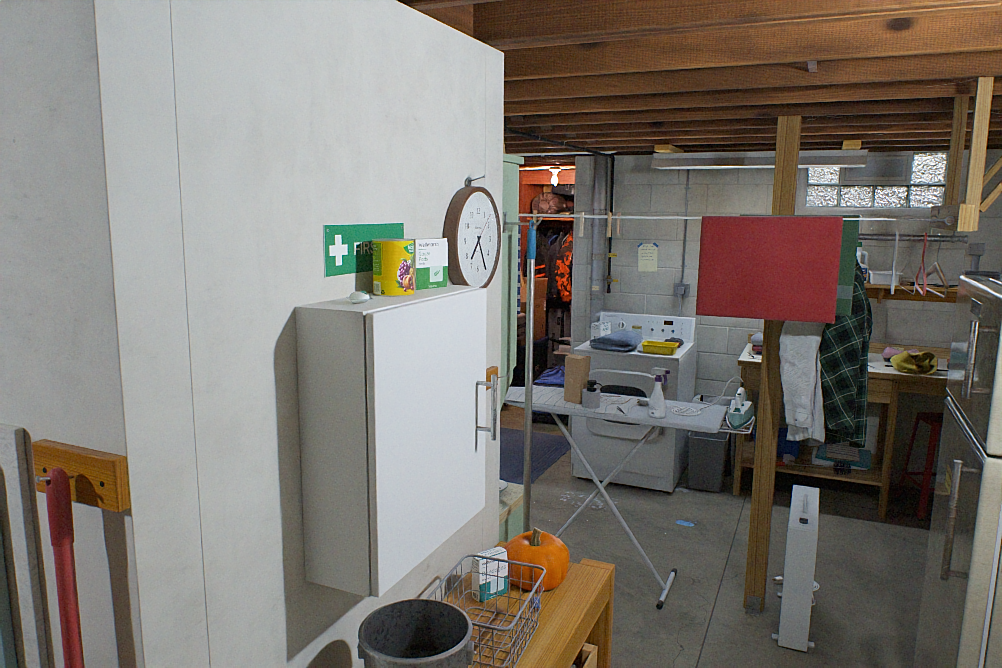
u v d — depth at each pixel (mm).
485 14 1742
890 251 4712
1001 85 2378
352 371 1157
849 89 2562
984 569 1909
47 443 955
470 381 1463
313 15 1172
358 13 1281
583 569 1888
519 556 1758
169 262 951
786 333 2933
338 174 1265
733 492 4730
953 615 2076
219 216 1024
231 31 1017
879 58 2164
